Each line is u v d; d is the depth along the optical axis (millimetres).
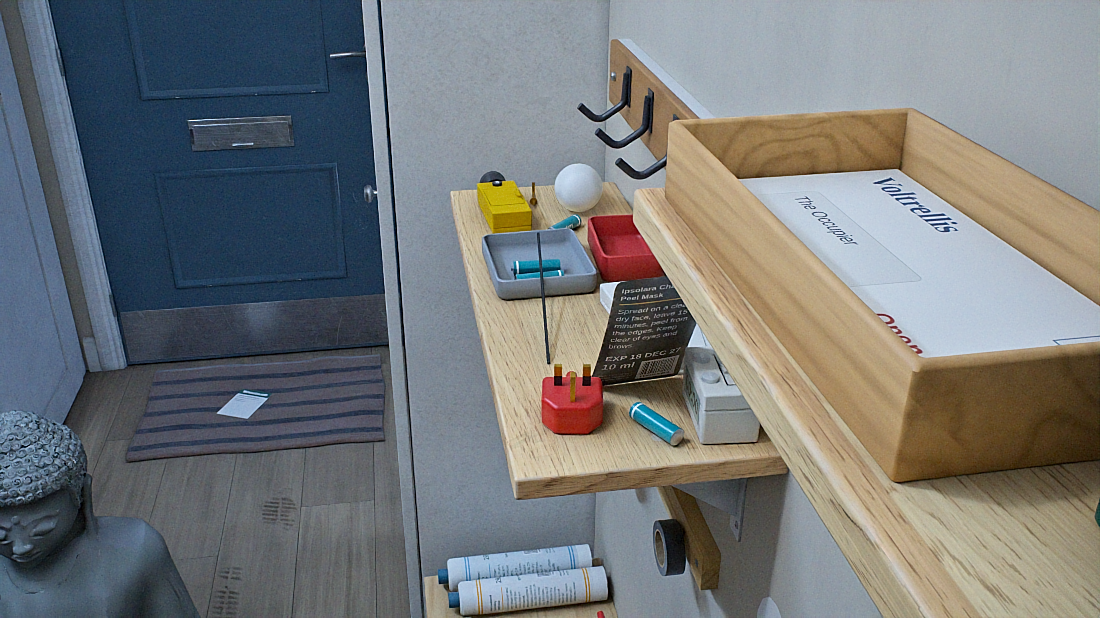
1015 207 426
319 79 3005
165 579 1802
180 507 2671
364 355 3388
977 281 396
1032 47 445
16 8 2790
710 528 982
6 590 1658
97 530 1732
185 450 2888
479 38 1239
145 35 2874
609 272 1012
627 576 1389
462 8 1220
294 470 2816
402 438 1483
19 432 1590
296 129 3061
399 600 2363
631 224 1108
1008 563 267
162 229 3135
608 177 1323
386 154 1288
